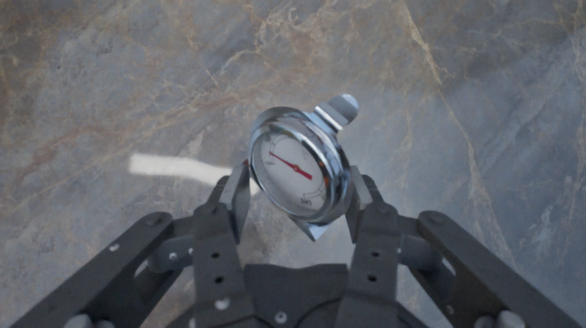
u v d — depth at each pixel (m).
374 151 0.444
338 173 0.118
